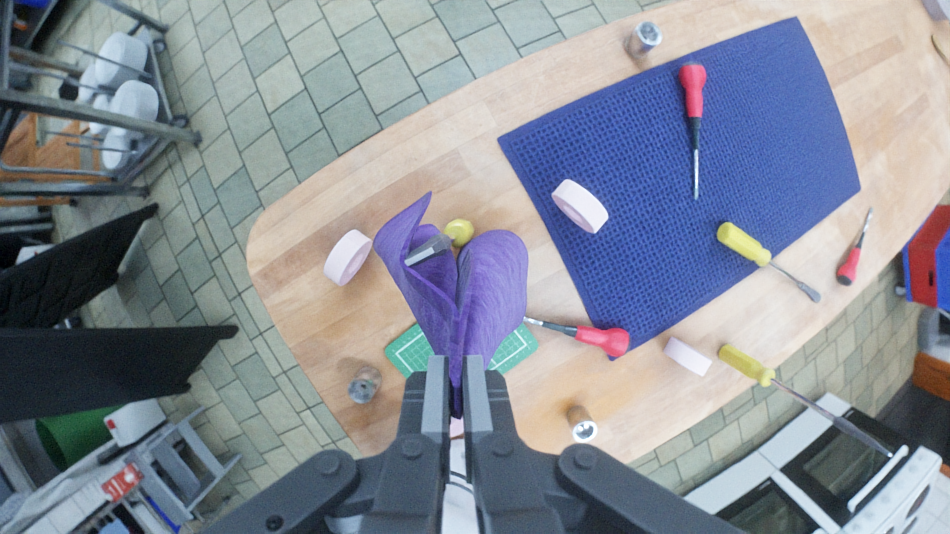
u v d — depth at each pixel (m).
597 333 0.431
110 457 1.430
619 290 0.449
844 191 0.426
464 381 0.097
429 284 0.125
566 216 0.434
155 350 0.986
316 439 1.436
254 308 1.336
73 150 0.922
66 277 0.792
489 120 0.418
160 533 1.026
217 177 1.246
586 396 0.476
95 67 0.875
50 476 0.934
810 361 1.408
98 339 0.711
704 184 0.427
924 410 1.545
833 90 0.401
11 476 0.526
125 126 0.808
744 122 0.412
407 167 0.426
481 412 0.085
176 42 1.132
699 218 0.434
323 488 0.058
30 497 0.499
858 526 0.706
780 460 1.274
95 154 1.058
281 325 0.457
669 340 0.444
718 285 0.449
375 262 0.444
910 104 0.395
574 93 0.412
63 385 0.667
